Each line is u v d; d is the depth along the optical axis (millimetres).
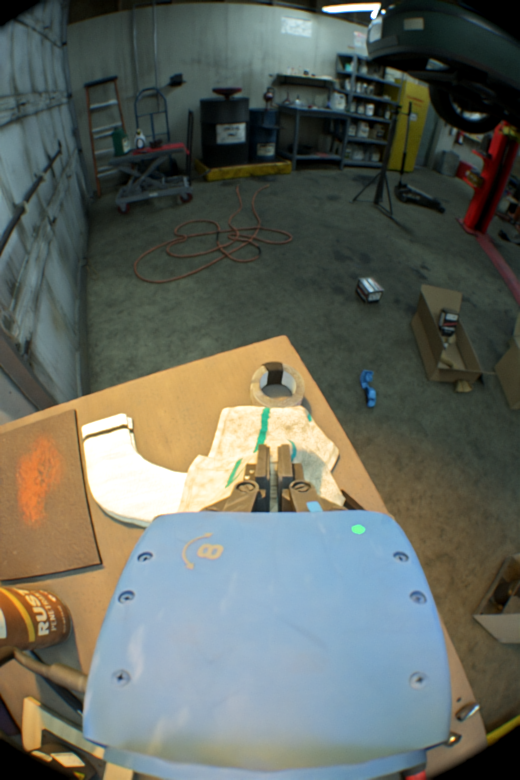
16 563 248
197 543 95
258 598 70
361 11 1850
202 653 53
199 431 366
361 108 3031
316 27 2078
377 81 2914
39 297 1053
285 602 68
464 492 1217
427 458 1326
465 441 1372
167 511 295
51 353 1081
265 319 1811
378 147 3840
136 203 2838
